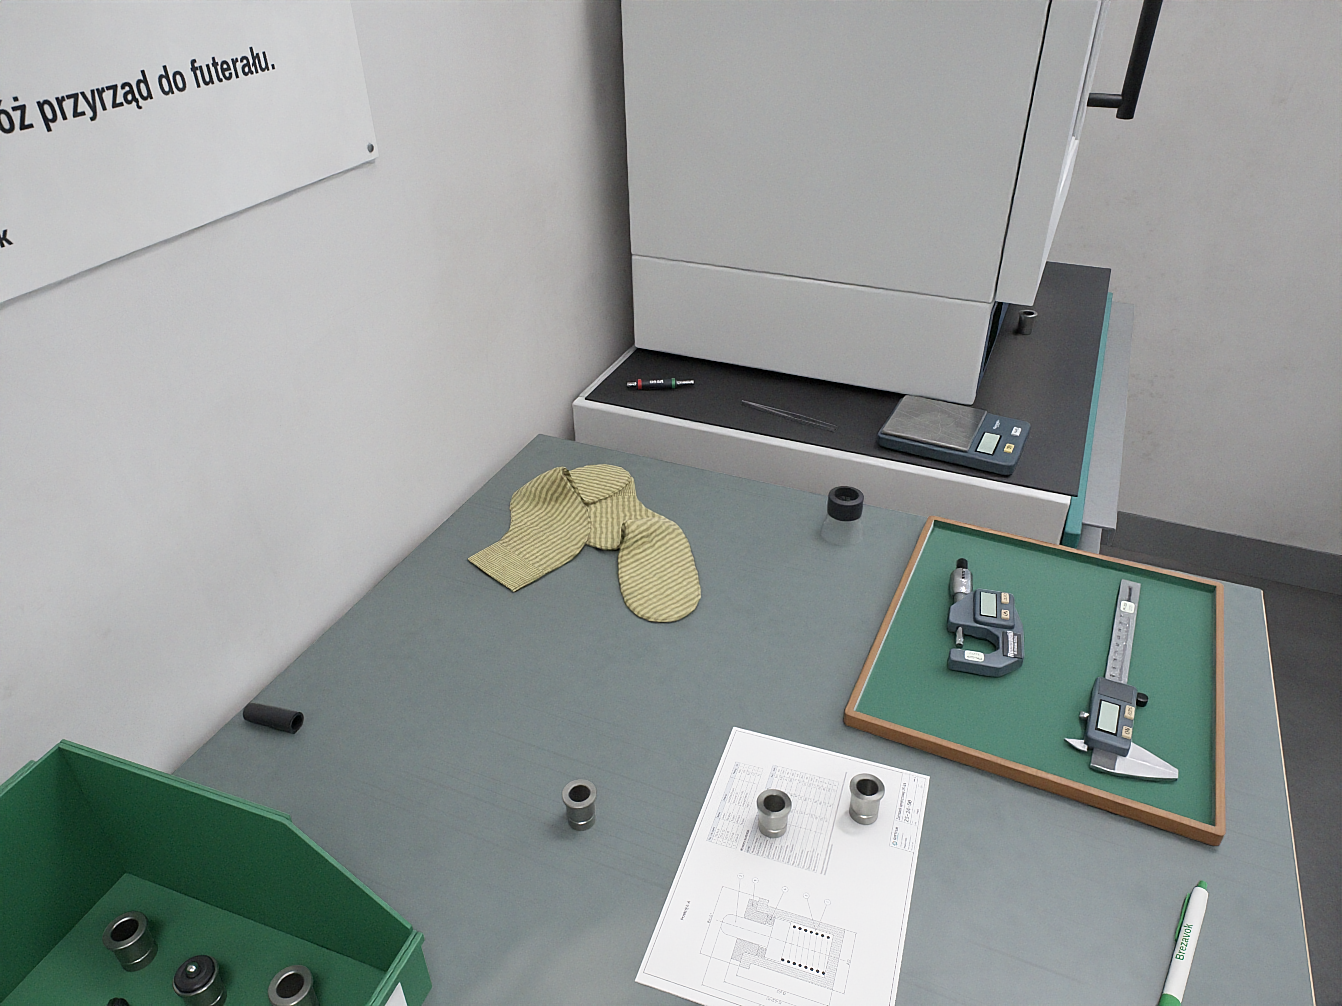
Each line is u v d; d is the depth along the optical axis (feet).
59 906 1.943
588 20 3.496
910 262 3.484
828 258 3.600
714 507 3.233
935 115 3.194
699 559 2.996
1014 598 2.795
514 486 3.358
